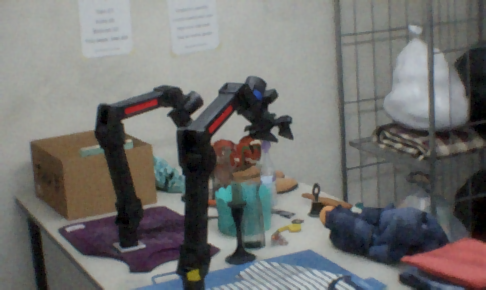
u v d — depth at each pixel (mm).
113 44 3937
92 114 3958
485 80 4170
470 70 4250
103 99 3966
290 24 4263
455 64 4388
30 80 3822
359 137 4468
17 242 3923
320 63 4364
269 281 2795
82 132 3879
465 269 2578
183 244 2662
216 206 3565
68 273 4042
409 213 2993
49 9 3800
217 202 3252
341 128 4410
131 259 3034
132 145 3561
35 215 3588
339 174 4517
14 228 3906
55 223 3482
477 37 4710
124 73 3983
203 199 2644
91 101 3946
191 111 3196
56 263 4011
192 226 2648
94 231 3323
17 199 3818
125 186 3064
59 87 3878
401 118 4091
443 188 4793
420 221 2979
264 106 2902
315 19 4311
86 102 3938
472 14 4672
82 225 3391
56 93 3877
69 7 3833
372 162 4583
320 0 4304
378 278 2801
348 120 4483
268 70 4260
